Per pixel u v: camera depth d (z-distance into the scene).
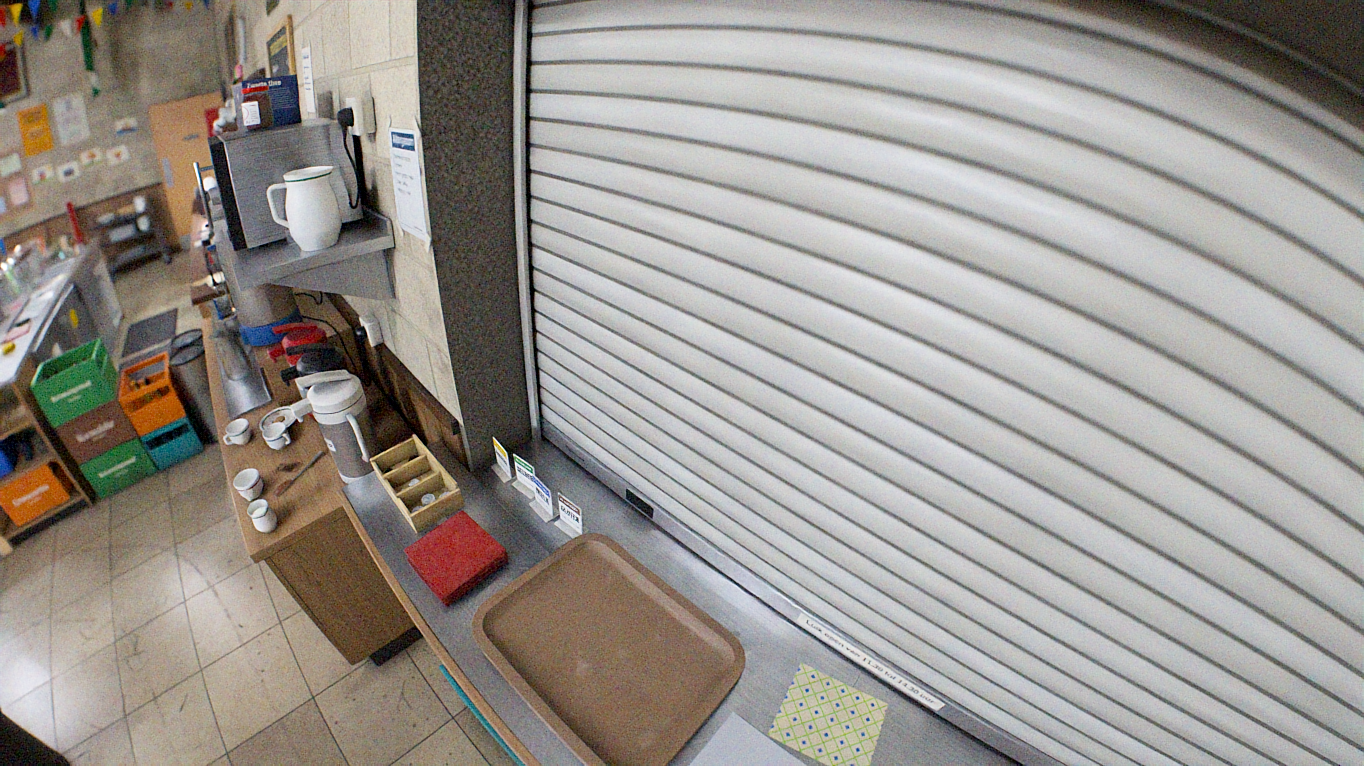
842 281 0.588
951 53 0.397
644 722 0.712
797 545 0.831
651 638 0.848
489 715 0.695
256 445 1.222
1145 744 0.484
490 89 0.767
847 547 0.761
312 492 1.127
